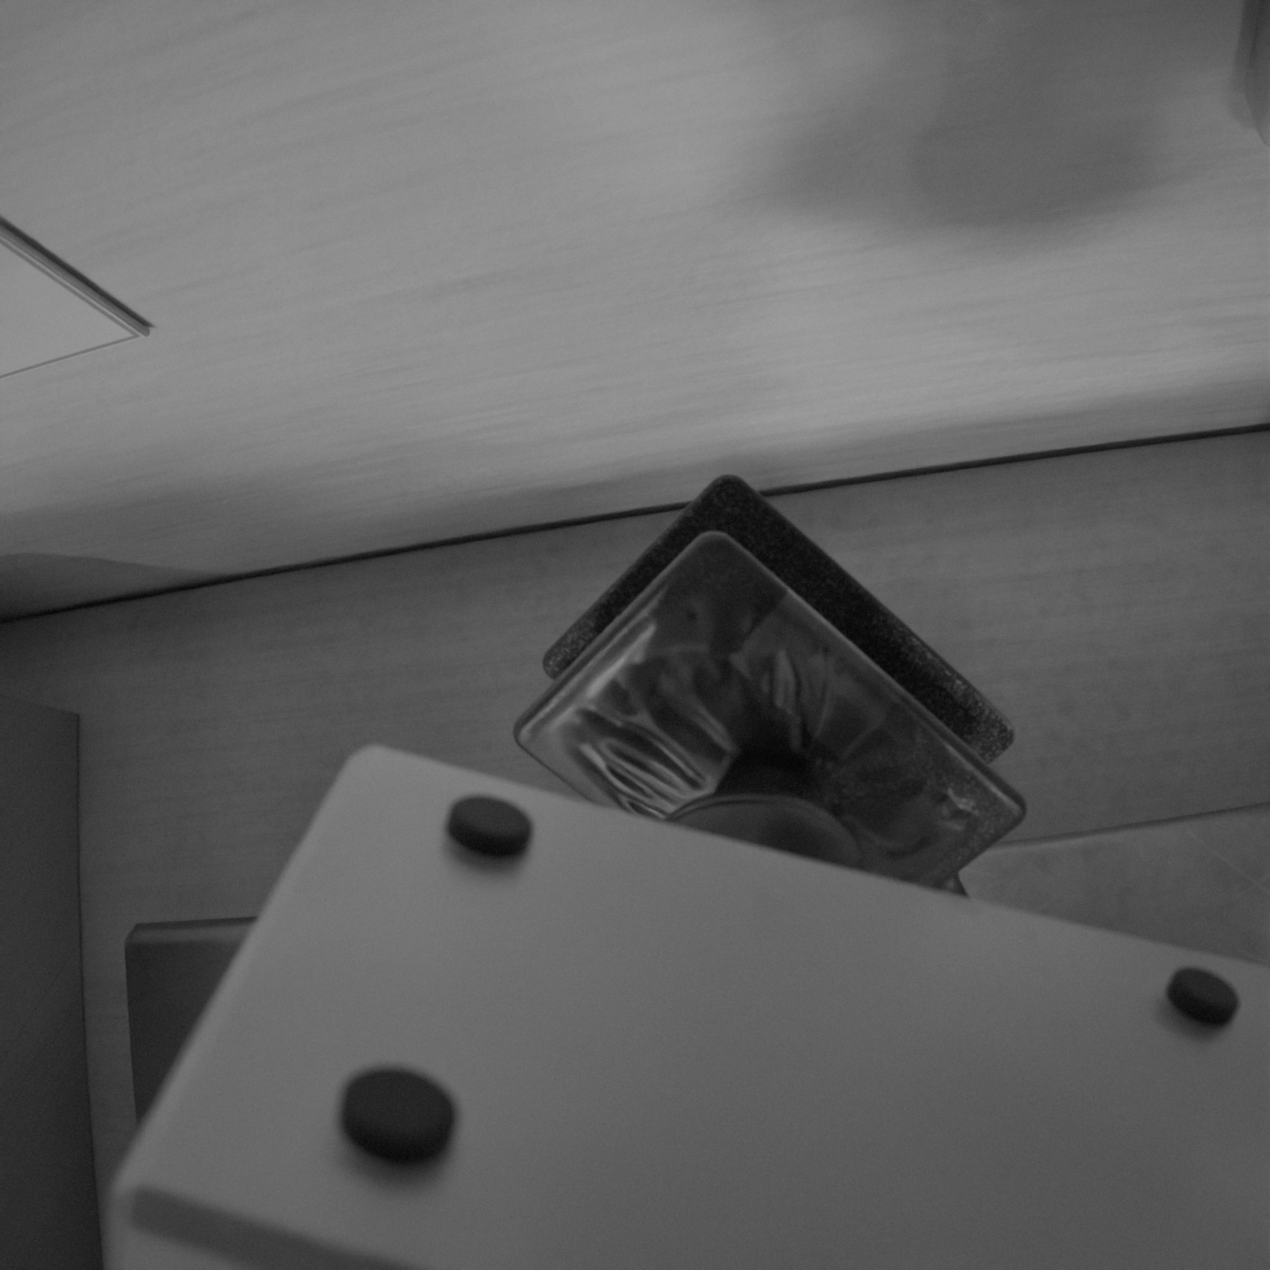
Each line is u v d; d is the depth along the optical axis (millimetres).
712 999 83
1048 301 242
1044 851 262
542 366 260
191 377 250
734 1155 69
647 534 341
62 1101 341
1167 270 230
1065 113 182
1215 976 98
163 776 365
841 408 290
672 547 179
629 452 308
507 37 161
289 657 362
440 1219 60
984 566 316
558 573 345
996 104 180
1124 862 257
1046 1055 86
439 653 350
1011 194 205
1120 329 255
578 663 169
